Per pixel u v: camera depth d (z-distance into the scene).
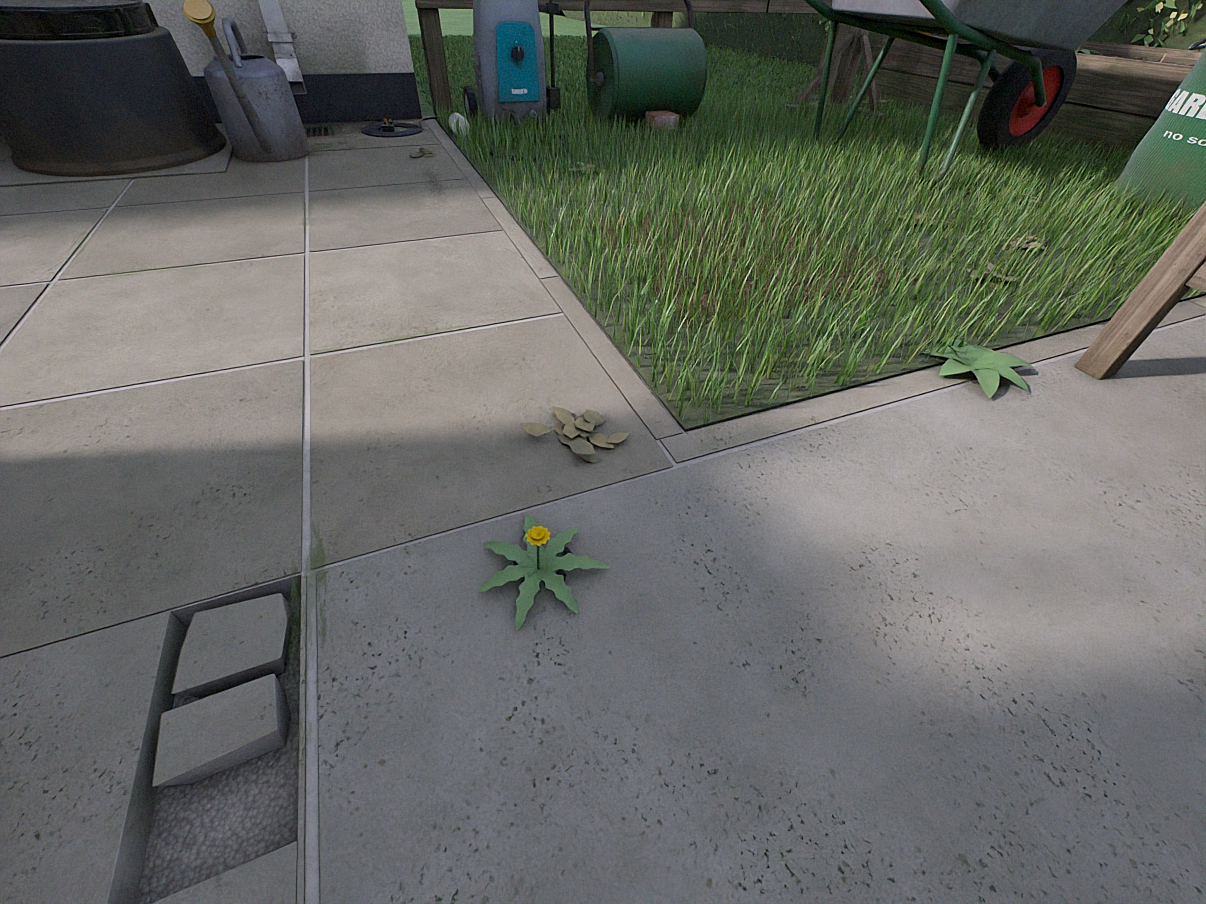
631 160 1.772
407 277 1.086
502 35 1.848
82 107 1.403
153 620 0.512
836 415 0.783
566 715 0.457
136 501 0.621
